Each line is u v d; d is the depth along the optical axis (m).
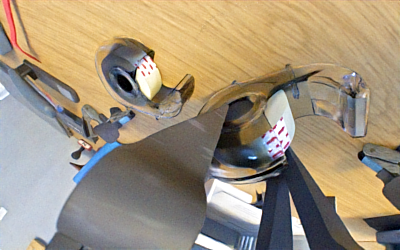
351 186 0.158
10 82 0.328
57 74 0.231
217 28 0.099
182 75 0.139
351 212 0.199
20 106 0.513
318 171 0.163
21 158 0.442
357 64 0.080
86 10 0.121
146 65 0.129
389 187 0.094
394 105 0.084
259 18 0.085
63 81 0.240
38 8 0.137
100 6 0.114
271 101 0.084
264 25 0.087
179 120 0.192
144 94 0.143
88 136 0.251
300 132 0.135
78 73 0.203
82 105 0.280
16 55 0.246
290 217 0.076
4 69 0.304
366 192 0.155
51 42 0.174
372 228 0.211
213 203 0.354
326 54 0.084
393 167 0.094
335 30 0.073
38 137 0.494
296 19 0.078
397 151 0.100
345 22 0.068
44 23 0.151
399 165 0.101
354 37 0.071
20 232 0.352
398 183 0.086
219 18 0.093
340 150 0.130
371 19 0.062
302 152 0.151
